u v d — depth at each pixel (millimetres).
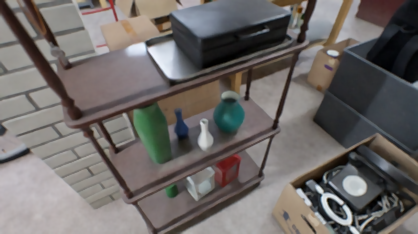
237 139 934
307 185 1072
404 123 1146
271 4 645
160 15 1785
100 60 627
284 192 1034
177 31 621
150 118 677
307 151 1534
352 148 1097
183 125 886
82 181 1092
